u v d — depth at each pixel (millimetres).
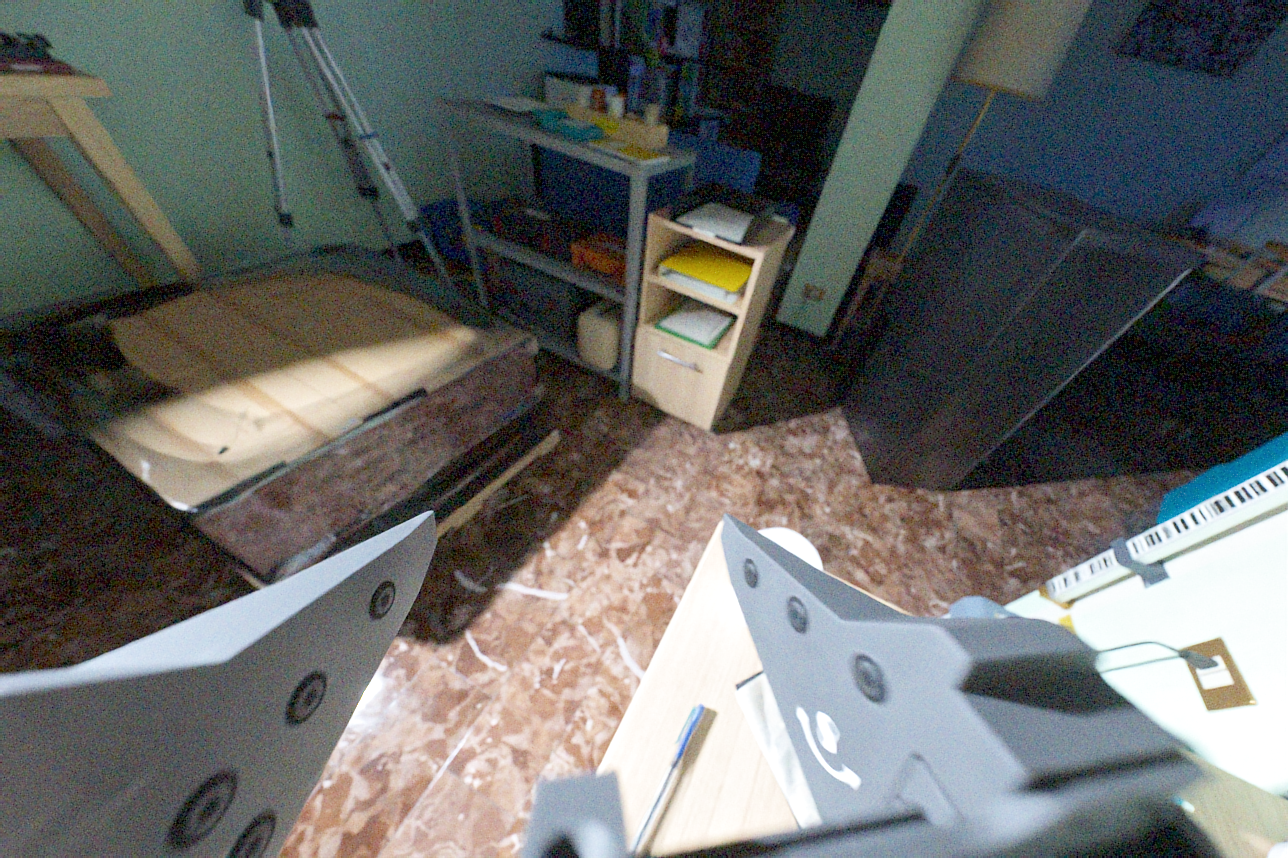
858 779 74
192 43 1408
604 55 3026
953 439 1540
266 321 1049
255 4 1187
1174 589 804
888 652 67
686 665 441
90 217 1307
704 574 519
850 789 76
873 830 57
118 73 1306
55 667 891
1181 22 2460
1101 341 1219
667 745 389
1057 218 1058
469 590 1155
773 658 100
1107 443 2320
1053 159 3051
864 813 58
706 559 534
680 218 1269
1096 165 2979
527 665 1052
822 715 83
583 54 2931
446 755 904
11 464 1173
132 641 945
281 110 1673
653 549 1347
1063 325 1180
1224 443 2432
